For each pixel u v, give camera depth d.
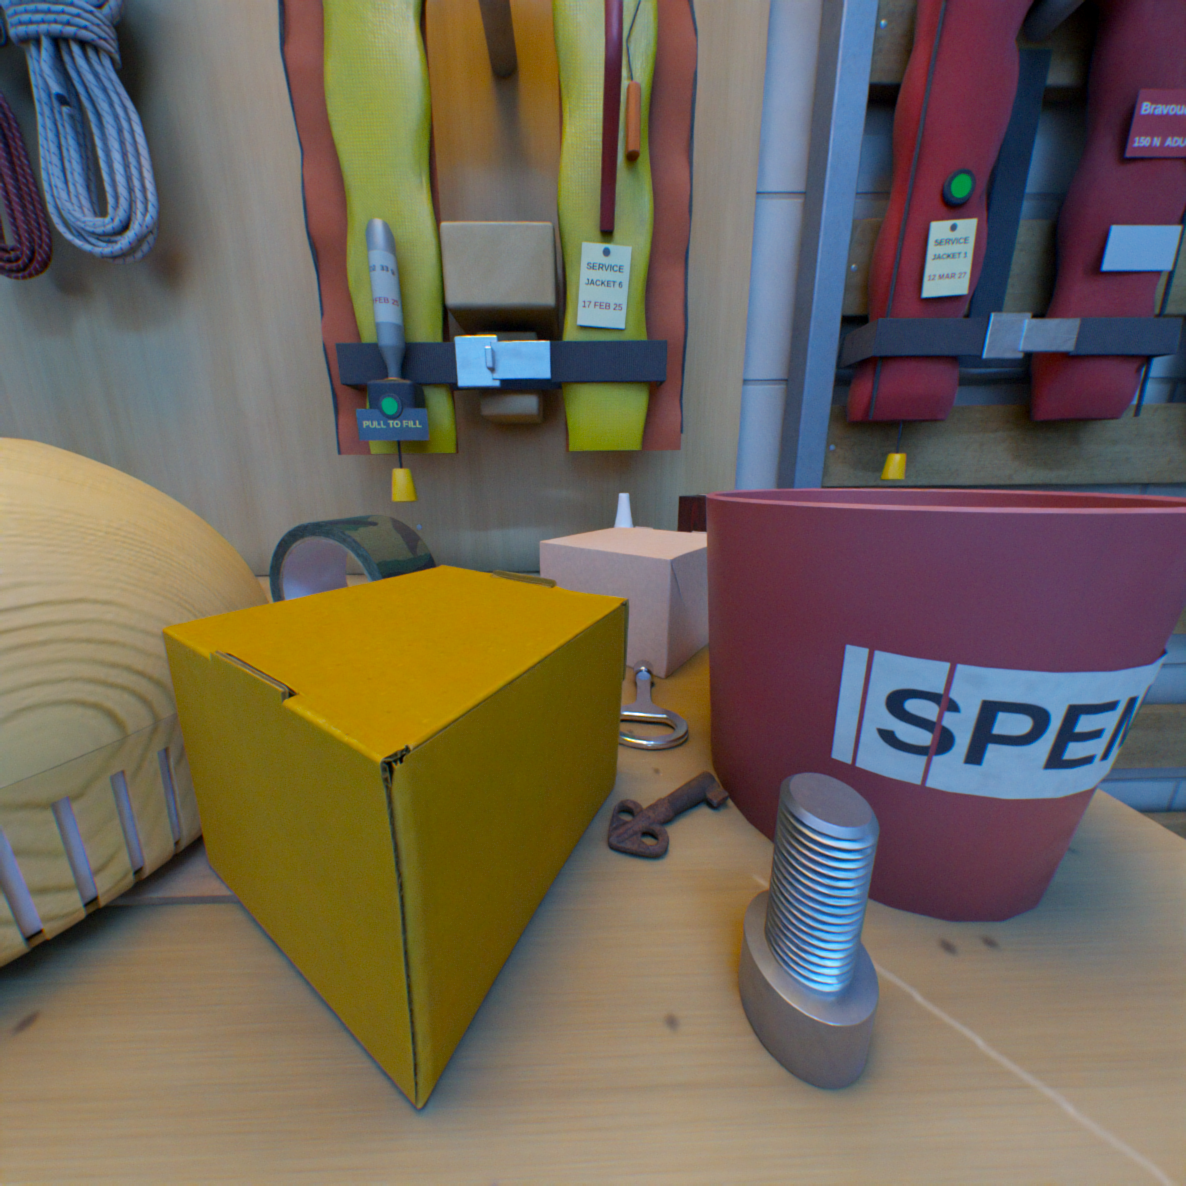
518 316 0.433
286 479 0.554
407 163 0.383
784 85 0.489
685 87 0.394
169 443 0.541
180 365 0.521
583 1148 0.084
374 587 0.172
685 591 0.283
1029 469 0.566
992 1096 0.091
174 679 0.123
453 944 0.089
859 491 0.219
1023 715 0.104
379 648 0.114
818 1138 0.085
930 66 0.419
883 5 0.450
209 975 0.114
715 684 0.179
